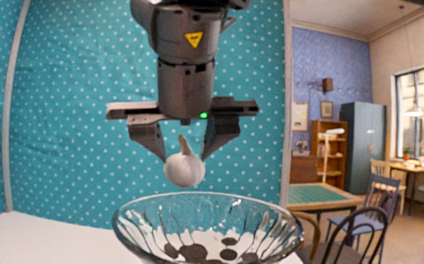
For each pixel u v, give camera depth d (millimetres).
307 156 4061
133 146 687
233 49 711
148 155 691
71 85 671
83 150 675
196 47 179
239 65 712
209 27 173
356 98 4557
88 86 676
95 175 677
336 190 1720
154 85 692
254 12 716
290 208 1352
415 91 3416
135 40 688
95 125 678
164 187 694
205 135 297
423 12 2771
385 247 1909
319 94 4478
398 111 3911
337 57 4522
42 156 662
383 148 4089
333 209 1428
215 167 706
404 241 1942
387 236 2156
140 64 689
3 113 629
